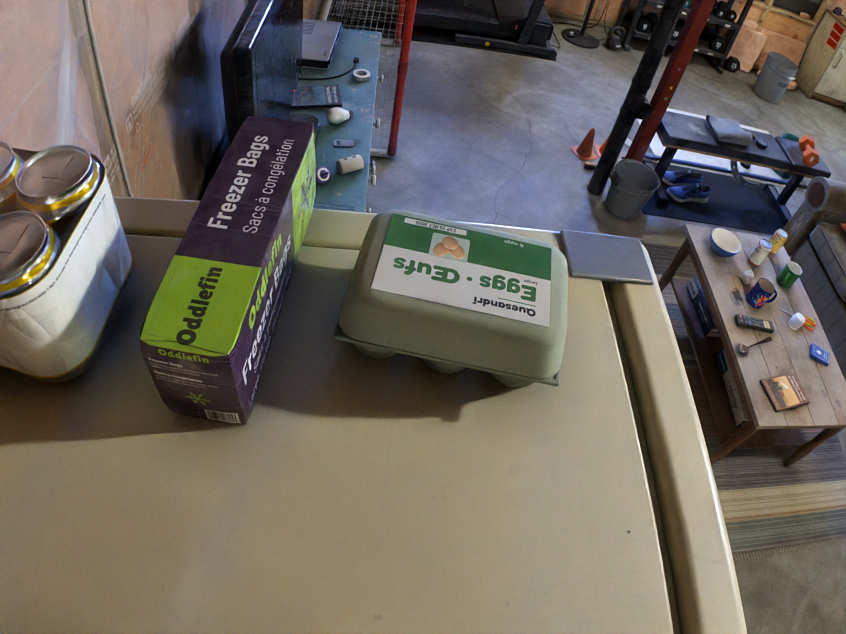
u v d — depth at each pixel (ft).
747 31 14.736
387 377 1.356
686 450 1.342
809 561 6.650
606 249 1.710
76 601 0.943
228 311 1.067
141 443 1.165
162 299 1.062
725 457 7.479
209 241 1.163
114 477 1.109
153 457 1.152
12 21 2.007
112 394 1.220
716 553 1.187
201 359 1.020
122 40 3.189
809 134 13.998
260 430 1.230
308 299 1.459
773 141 10.182
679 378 1.472
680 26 14.854
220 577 1.031
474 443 1.285
